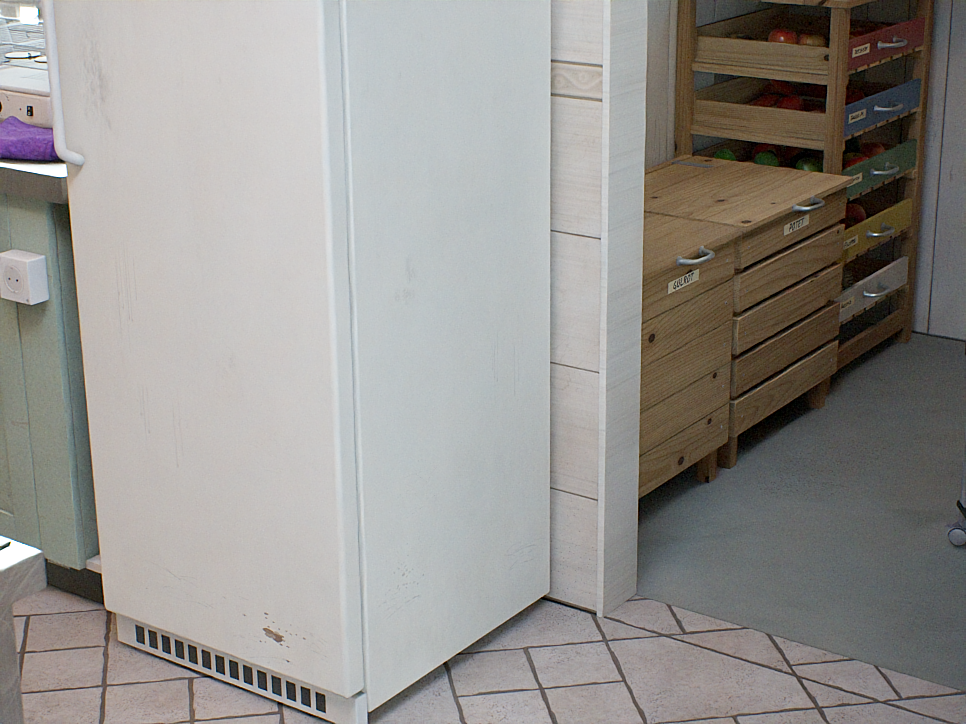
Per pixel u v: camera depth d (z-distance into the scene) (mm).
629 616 3507
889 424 4471
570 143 3252
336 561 2961
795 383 4379
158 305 3044
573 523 3490
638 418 3472
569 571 3529
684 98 4649
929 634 3425
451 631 3264
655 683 3258
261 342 2924
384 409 2972
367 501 2980
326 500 2936
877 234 4698
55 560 3502
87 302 3149
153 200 2980
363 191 2821
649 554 3773
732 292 4007
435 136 2950
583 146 3237
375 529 3013
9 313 3374
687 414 3936
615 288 3308
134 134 2964
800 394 4415
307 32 2686
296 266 2831
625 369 3394
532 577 3465
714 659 3341
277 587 3064
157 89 2904
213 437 3054
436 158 2963
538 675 3292
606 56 3148
